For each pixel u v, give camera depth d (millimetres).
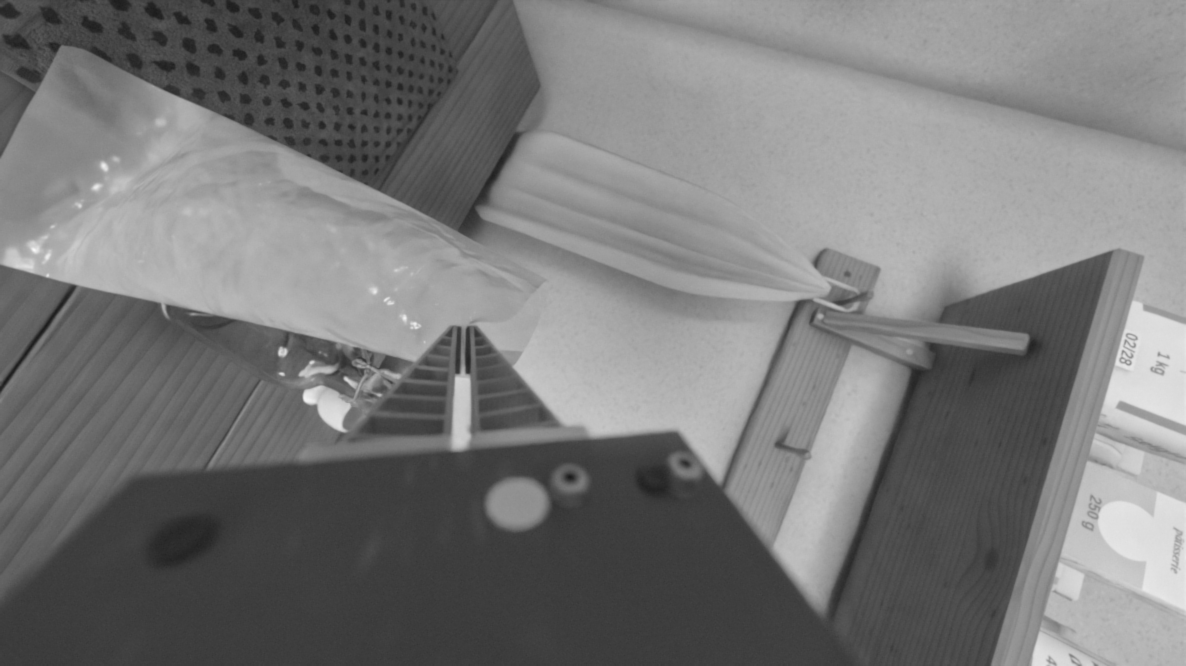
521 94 559
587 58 719
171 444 329
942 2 509
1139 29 451
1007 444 345
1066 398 314
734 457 533
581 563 53
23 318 226
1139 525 304
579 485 63
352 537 52
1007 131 579
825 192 598
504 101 532
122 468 304
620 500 65
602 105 691
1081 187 547
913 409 486
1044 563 288
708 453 539
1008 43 516
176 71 238
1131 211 531
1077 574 391
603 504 63
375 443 83
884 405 521
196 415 337
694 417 552
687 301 592
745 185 619
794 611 51
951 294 541
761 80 657
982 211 560
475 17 429
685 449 80
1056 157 561
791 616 50
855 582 450
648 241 546
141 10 216
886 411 519
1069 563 326
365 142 369
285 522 53
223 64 256
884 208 581
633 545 57
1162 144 541
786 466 499
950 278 545
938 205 570
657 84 685
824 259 552
